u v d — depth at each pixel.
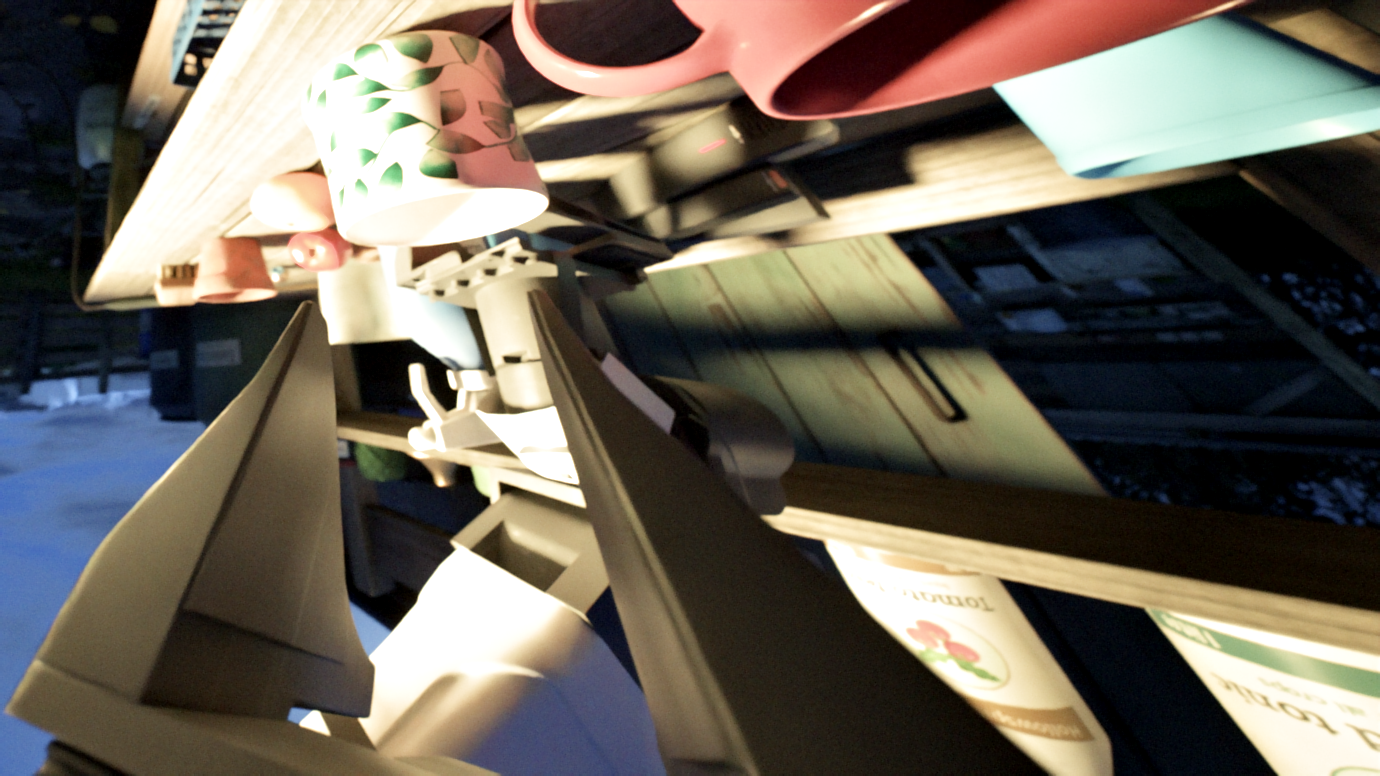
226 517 0.066
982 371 0.638
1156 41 0.173
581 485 0.082
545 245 0.462
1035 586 0.596
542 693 0.126
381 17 0.176
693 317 0.974
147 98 0.899
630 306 1.100
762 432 0.197
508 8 0.177
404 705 0.131
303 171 0.321
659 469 0.055
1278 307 2.690
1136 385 4.911
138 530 0.068
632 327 1.094
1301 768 0.183
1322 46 0.222
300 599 0.081
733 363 0.906
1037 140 0.292
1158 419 2.949
